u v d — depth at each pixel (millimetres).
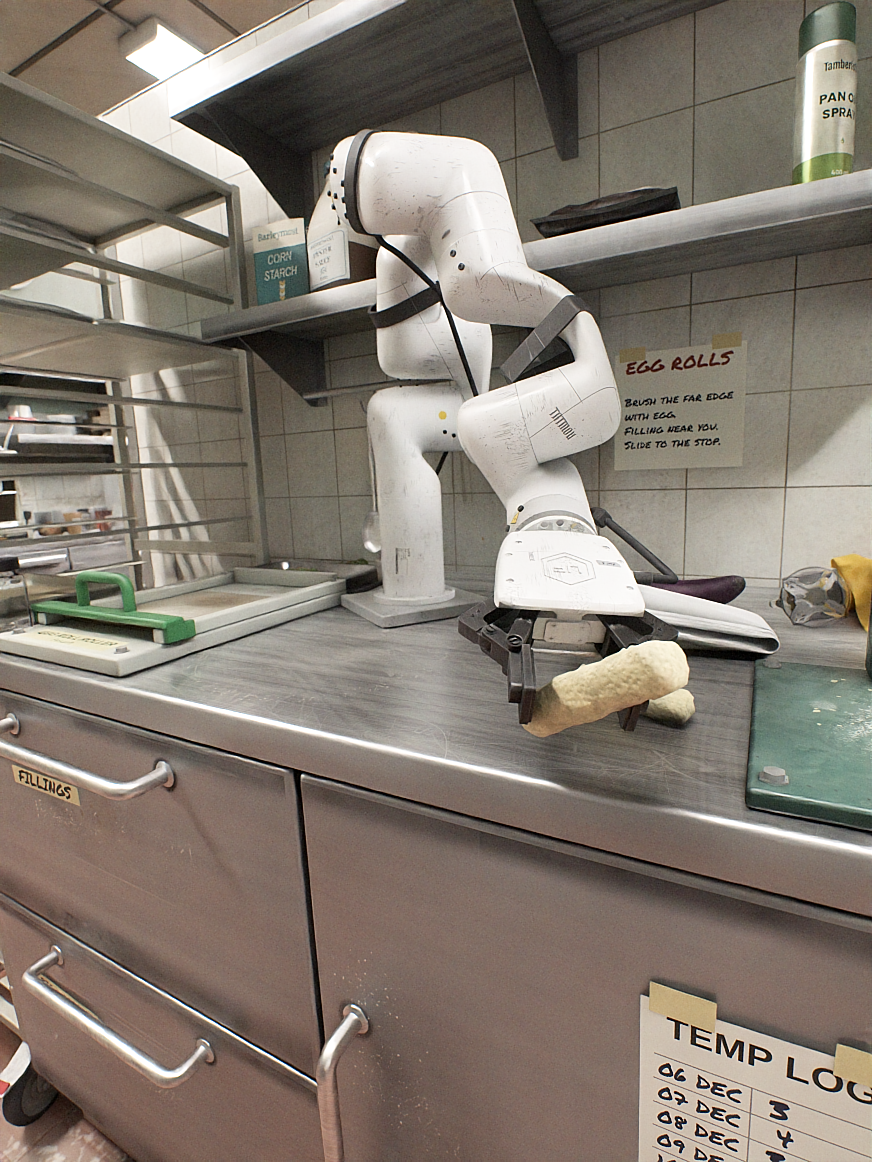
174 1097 720
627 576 422
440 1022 479
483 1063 464
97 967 755
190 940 636
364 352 1294
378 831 475
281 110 1115
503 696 550
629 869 379
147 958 688
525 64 1012
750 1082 359
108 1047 663
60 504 3232
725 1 877
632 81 960
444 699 548
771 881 335
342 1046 496
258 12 2299
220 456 1557
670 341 1003
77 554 2642
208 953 624
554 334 506
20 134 1058
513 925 428
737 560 1011
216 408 1318
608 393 489
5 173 984
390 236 735
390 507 861
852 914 323
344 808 490
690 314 981
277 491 1482
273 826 536
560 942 411
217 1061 655
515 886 421
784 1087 349
